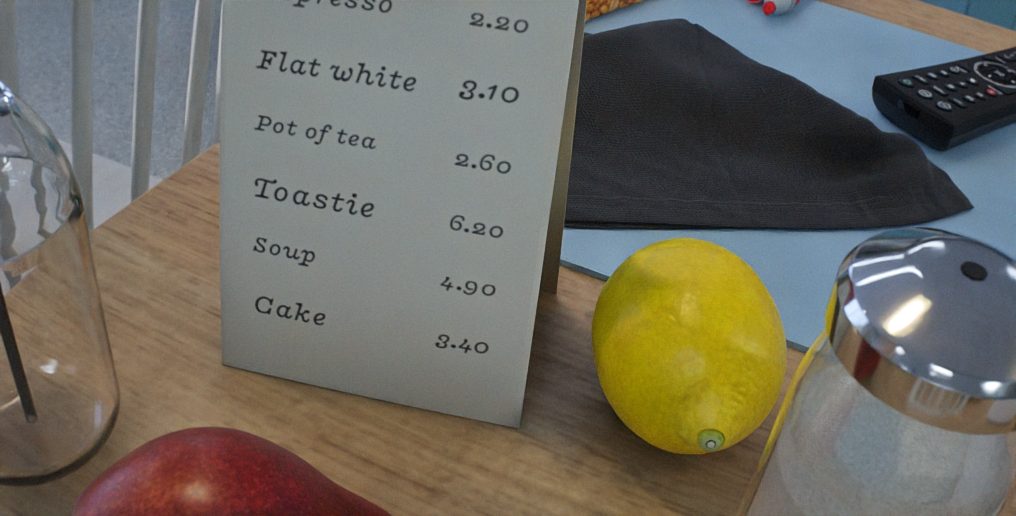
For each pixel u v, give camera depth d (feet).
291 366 1.145
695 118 1.634
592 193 1.483
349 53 0.987
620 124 1.620
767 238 1.442
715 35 1.818
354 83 0.998
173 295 1.254
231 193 1.071
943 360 0.617
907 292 0.651
